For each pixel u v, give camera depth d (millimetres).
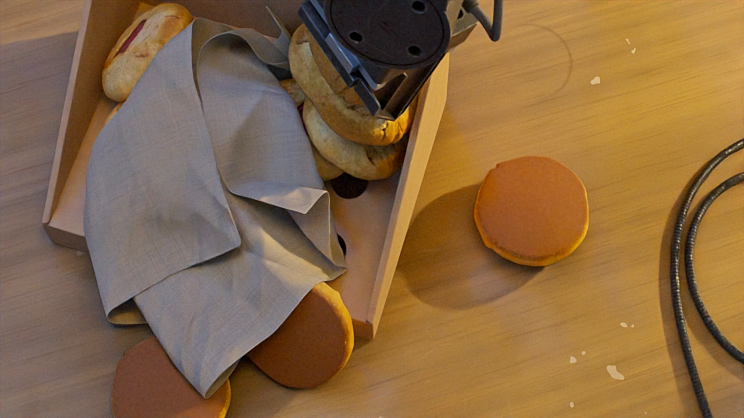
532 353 857
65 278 879
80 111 866
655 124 923
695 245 886
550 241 861
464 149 916
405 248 887
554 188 878
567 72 941
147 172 818
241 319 817
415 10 569
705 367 852
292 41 829
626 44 950
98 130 887
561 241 861
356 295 839
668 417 838
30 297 874
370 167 831
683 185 904
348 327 811
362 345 859
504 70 941
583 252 885
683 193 902
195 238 825
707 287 874
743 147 916
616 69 941
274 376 839
